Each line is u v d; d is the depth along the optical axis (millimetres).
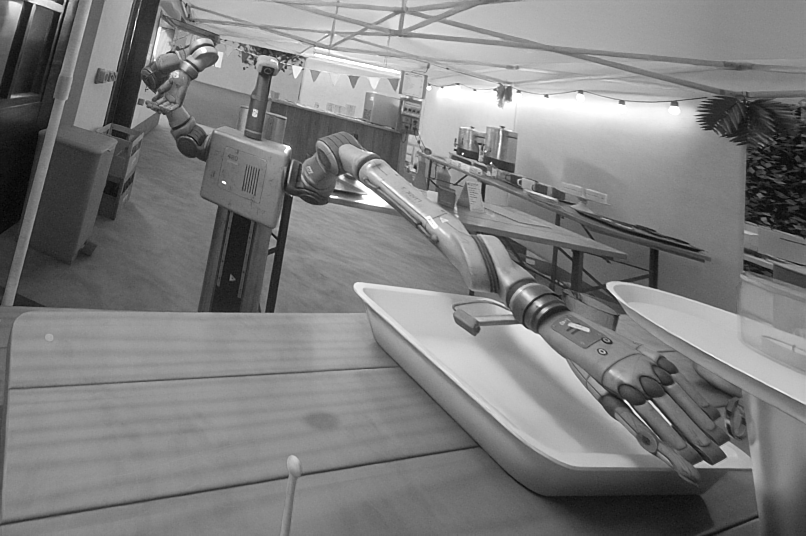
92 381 457
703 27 2269
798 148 4770
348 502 388
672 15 2302
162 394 461
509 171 3560
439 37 2792
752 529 467
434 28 4466
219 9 5954
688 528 448
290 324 655
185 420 435
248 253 1254
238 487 378
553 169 3504
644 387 376
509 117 4146
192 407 453
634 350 403
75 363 476
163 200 2952
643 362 390
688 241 2463
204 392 478
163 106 980
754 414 411
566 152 3412
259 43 6761
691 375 802
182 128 1278
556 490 441
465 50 4540
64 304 1571
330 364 581
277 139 1302
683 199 2530
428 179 4106
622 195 2894
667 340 424
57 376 452
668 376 377
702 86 2390
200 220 2740
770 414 397
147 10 4169
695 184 2484
